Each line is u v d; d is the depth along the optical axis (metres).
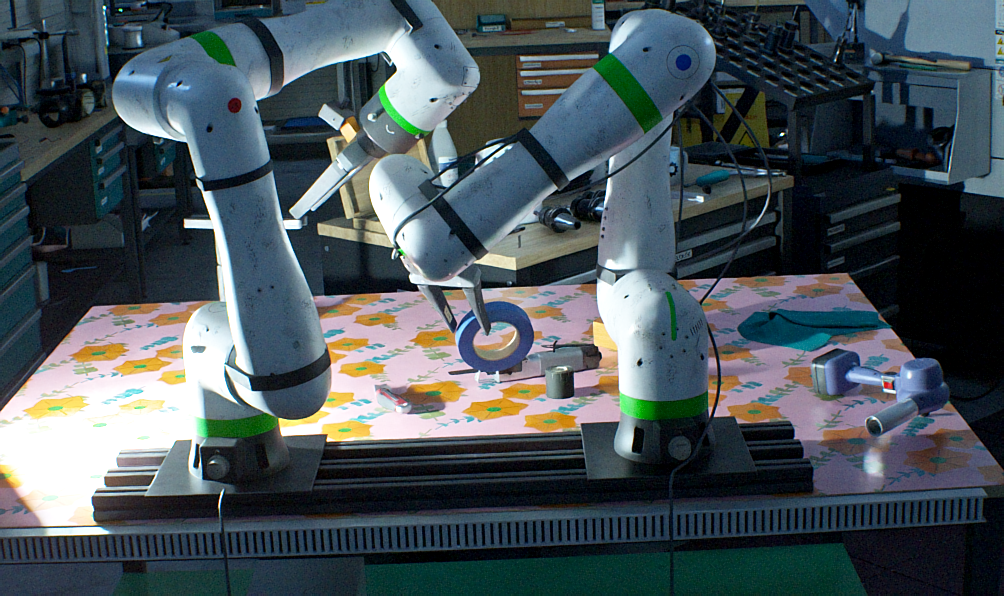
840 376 2.849
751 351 3.158
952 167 5.203
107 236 7.361
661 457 2.438
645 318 2.438
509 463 2.540
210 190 2.216
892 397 2.855
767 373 3.022
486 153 4.166
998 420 5.165
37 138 6.004
